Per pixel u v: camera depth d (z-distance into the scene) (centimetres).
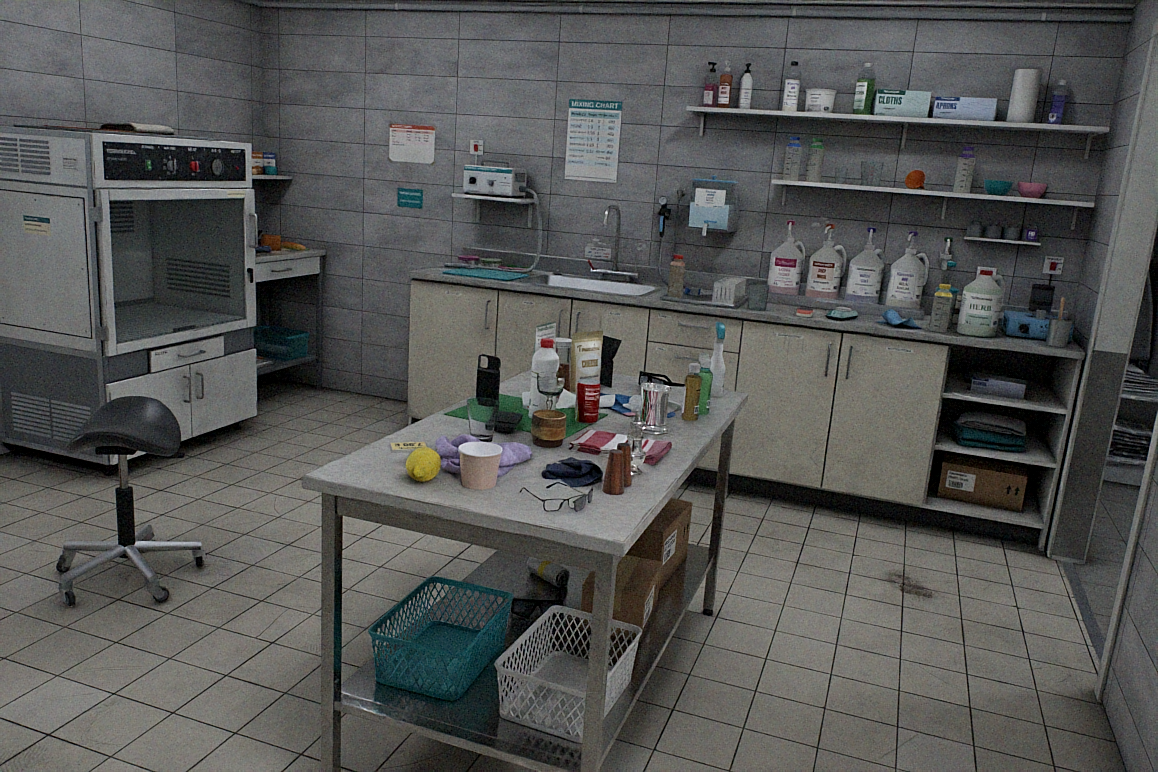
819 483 426.2
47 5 414.4
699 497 435.8
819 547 386.8
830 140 451.1
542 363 250.4
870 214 451.6
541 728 208.8
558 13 484.5
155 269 489.5
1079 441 379.3
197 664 268.5
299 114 550.1
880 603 339.2
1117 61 404.1
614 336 446.2
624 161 488.3
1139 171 353.2
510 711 211.0
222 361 458.1
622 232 496.4
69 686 253.5
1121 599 275.3
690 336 433.2
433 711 213.8
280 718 246.2
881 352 405.0
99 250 381.1
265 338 579.0
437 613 259.3
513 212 515.7
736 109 443.1
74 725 237.2
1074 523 386.2
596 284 493.9
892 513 425.4
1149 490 267.4
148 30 469.1
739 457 436.8
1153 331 384.8
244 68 537.9
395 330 557.3
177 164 413.1
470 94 510.4
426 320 480.0
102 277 382.9
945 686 285.8
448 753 236.8
